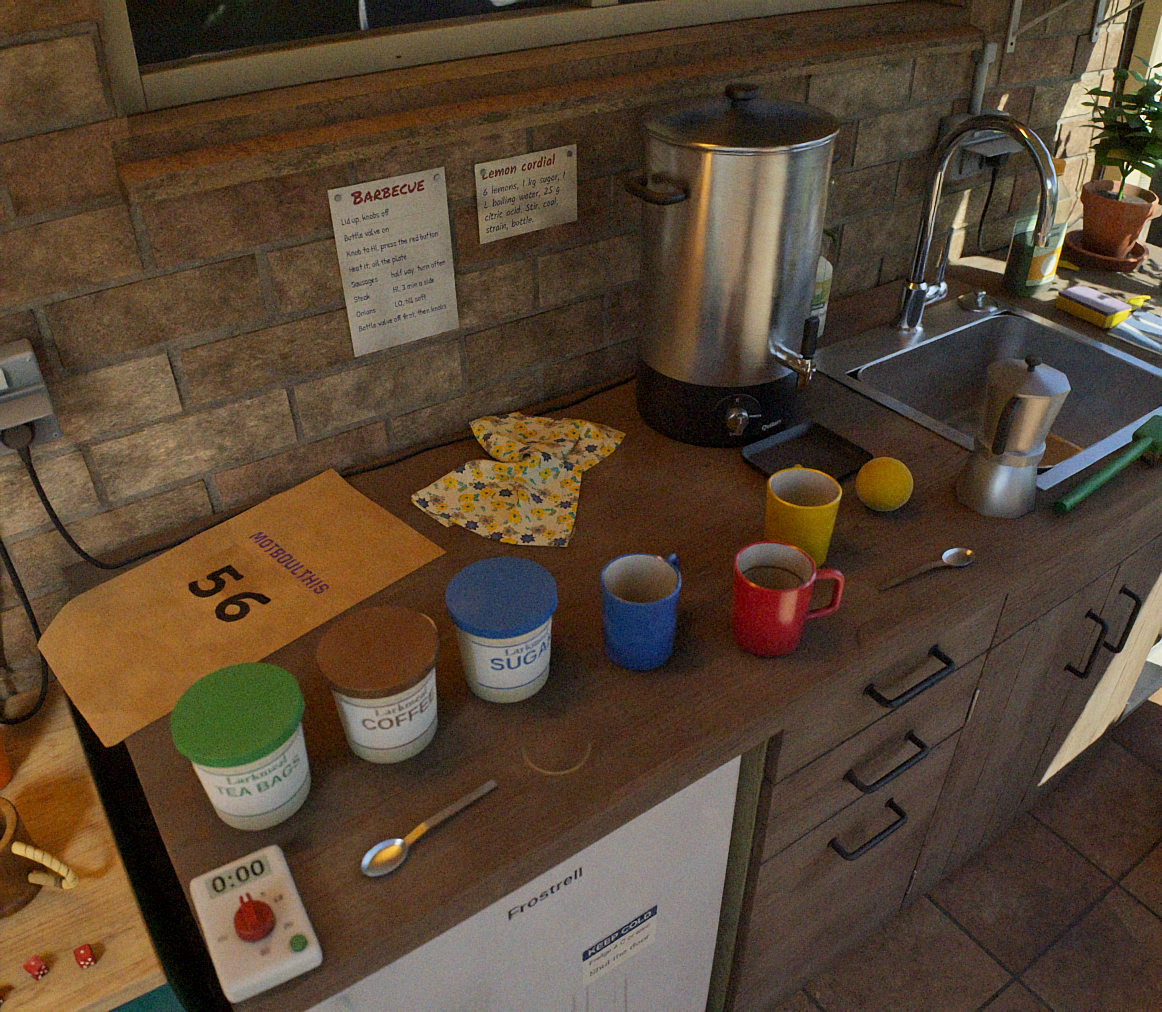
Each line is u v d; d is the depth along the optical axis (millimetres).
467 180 1183
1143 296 1671
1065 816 1852
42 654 1086
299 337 1156
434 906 756
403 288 1199
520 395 1396
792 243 1139
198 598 1054
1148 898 1693
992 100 1678
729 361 1211
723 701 925
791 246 1140
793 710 941
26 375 956
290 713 778
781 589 1002
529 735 894
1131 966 1587
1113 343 1529
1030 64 1691
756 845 1152
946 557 1094
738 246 1124
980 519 1155
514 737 892
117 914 906
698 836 1036
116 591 1065
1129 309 1623
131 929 894
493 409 1380
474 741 889
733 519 1161
